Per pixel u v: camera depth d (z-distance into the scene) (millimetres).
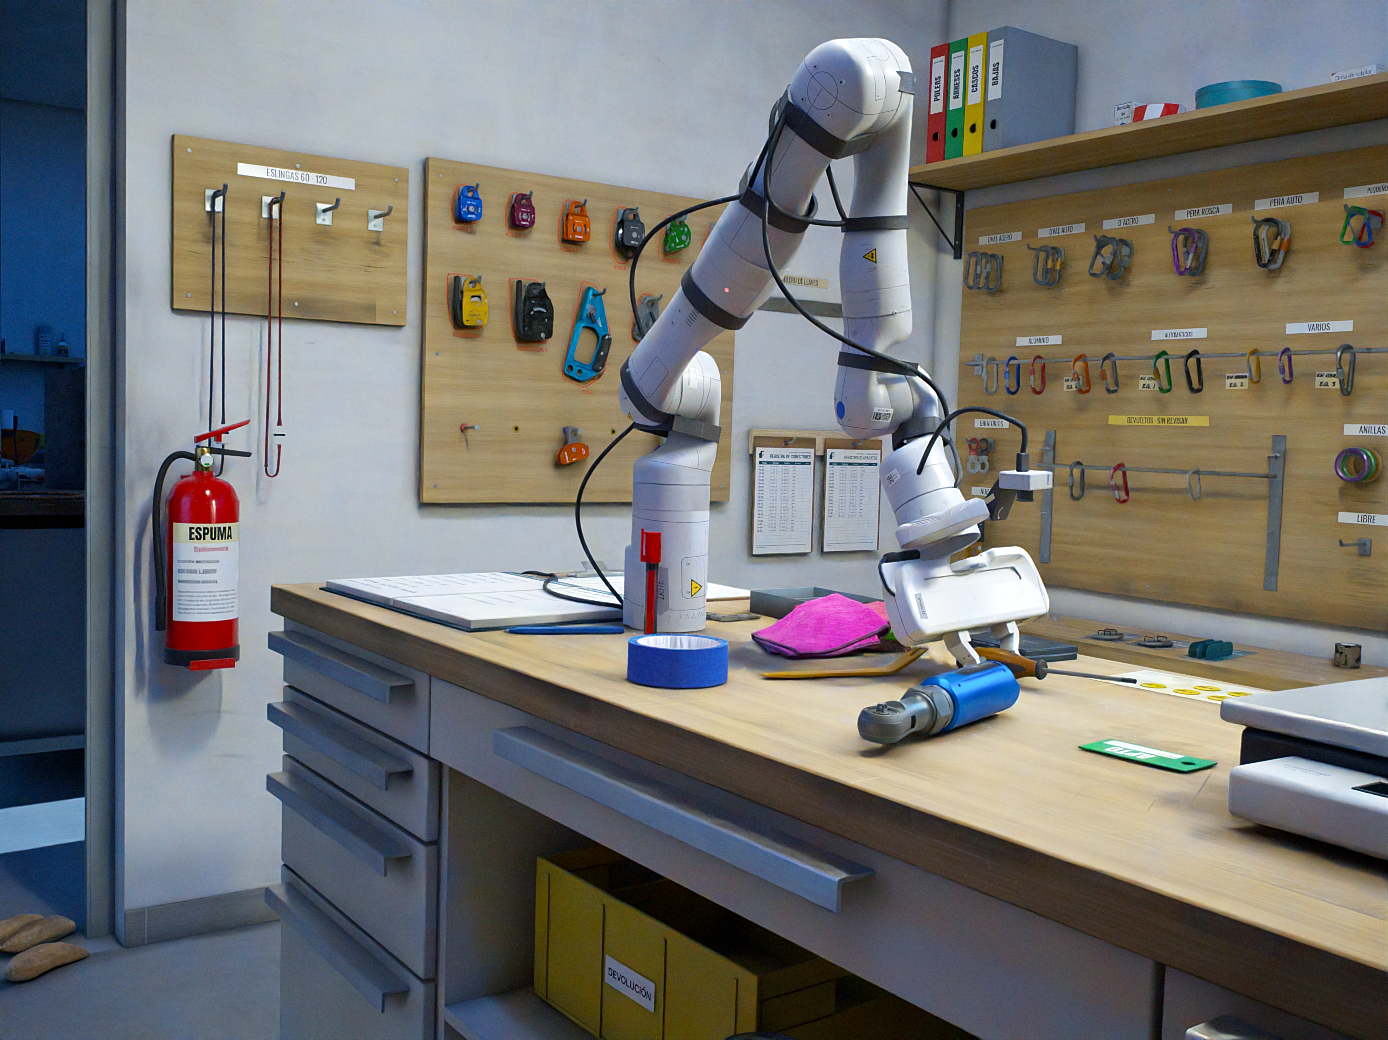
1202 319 3336
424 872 1514
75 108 8200
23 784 4073
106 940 2886
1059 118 3623
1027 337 3789
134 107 2741
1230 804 825
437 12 3104
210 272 2834
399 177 3061
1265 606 3209
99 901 2901
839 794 919
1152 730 1109
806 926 968
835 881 890
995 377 3838
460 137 3160
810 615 1484
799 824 973
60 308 8252
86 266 2798
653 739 1106
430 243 3094
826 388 3875
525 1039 1441
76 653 3977
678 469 1544
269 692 2992
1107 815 850
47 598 3920
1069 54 3628
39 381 8214
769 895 1002
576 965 1460
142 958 2796
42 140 8126
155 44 2755
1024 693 1255
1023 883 787
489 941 1545
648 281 3447
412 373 3134
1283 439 3161
